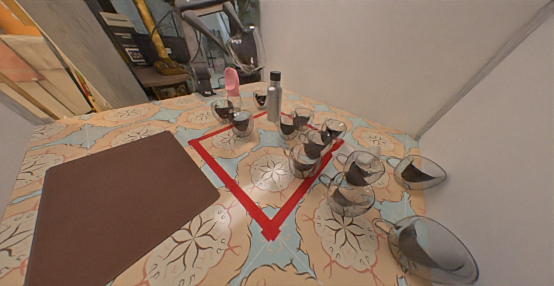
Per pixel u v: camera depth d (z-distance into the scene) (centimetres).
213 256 23.3
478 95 40.8
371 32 57.0
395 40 53.5
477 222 22.3
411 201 35.7
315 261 24.0
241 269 22.3
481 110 36.1
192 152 42.2
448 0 42.1
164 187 32.1
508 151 24.2
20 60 118.5
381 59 58.9
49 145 39.1
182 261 22.4
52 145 39.2
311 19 69.5
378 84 63.8
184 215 27.7
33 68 125.8
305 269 23.1
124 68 85.8
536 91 25.8
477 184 25.8
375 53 59.3
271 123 61.0
